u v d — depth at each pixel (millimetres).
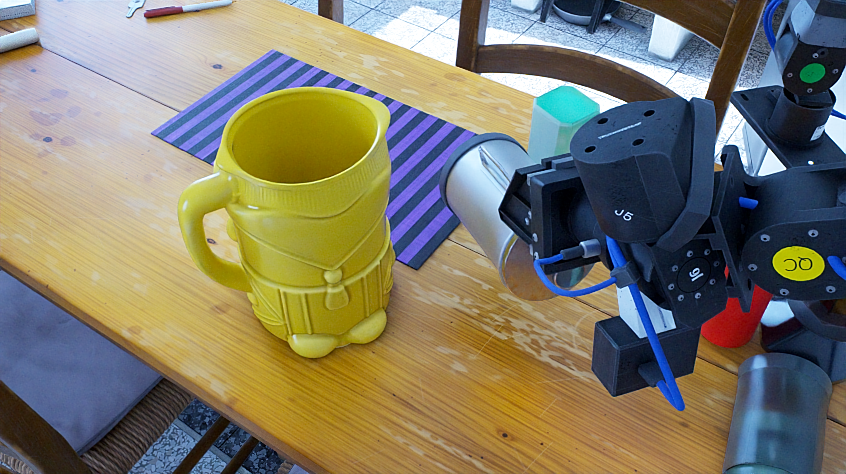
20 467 1036
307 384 739
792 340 746
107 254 855
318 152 765
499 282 825
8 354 1086
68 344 1101
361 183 649
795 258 434
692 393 730
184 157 966
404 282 825
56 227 884
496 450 691
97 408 1039
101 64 1106
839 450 689
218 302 808
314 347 747
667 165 420
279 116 724
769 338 759
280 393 733
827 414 714
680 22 1109
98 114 1027
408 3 2725
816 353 734
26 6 1186
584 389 734
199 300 810
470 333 779
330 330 748
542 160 567
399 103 1037
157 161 961
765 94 1032
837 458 684
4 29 1171
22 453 851
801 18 865
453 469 679
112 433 1059
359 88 1060
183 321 791
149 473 1519
